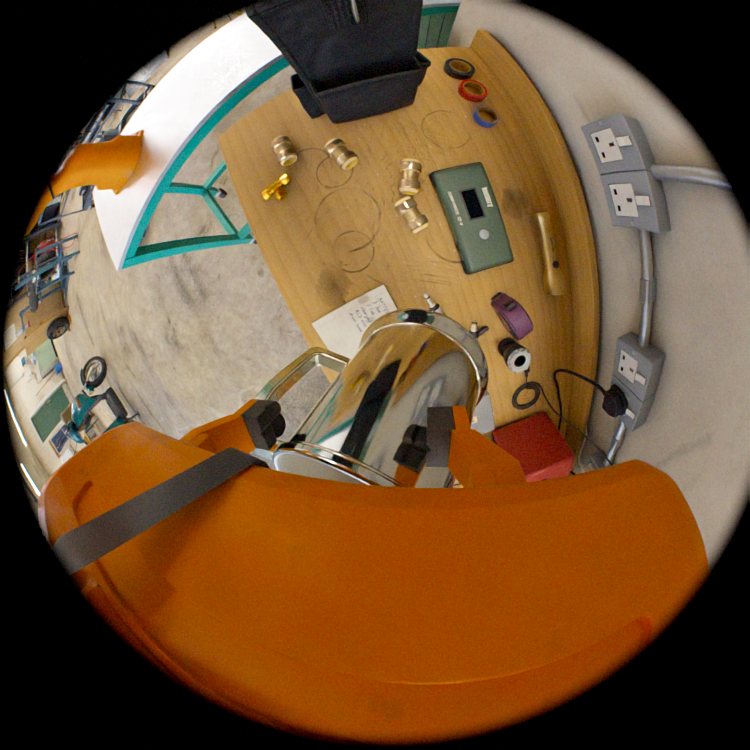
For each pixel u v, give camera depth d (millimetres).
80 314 1136
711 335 77
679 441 143
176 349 1358
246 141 242
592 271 278
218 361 1395
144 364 1446
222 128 644
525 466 398
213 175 665
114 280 1030
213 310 1216
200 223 944
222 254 1052
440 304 394
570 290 362
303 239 344
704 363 95
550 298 374
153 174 202
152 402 1680
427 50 141
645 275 165
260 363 1390
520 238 328
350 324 410
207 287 1142
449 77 180
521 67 110
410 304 396
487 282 371
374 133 254
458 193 276
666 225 97
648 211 106
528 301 381
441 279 373
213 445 72
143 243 935
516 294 377
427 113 230
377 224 333
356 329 414
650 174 73
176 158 211
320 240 346
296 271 371
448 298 388
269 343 1321
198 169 762
